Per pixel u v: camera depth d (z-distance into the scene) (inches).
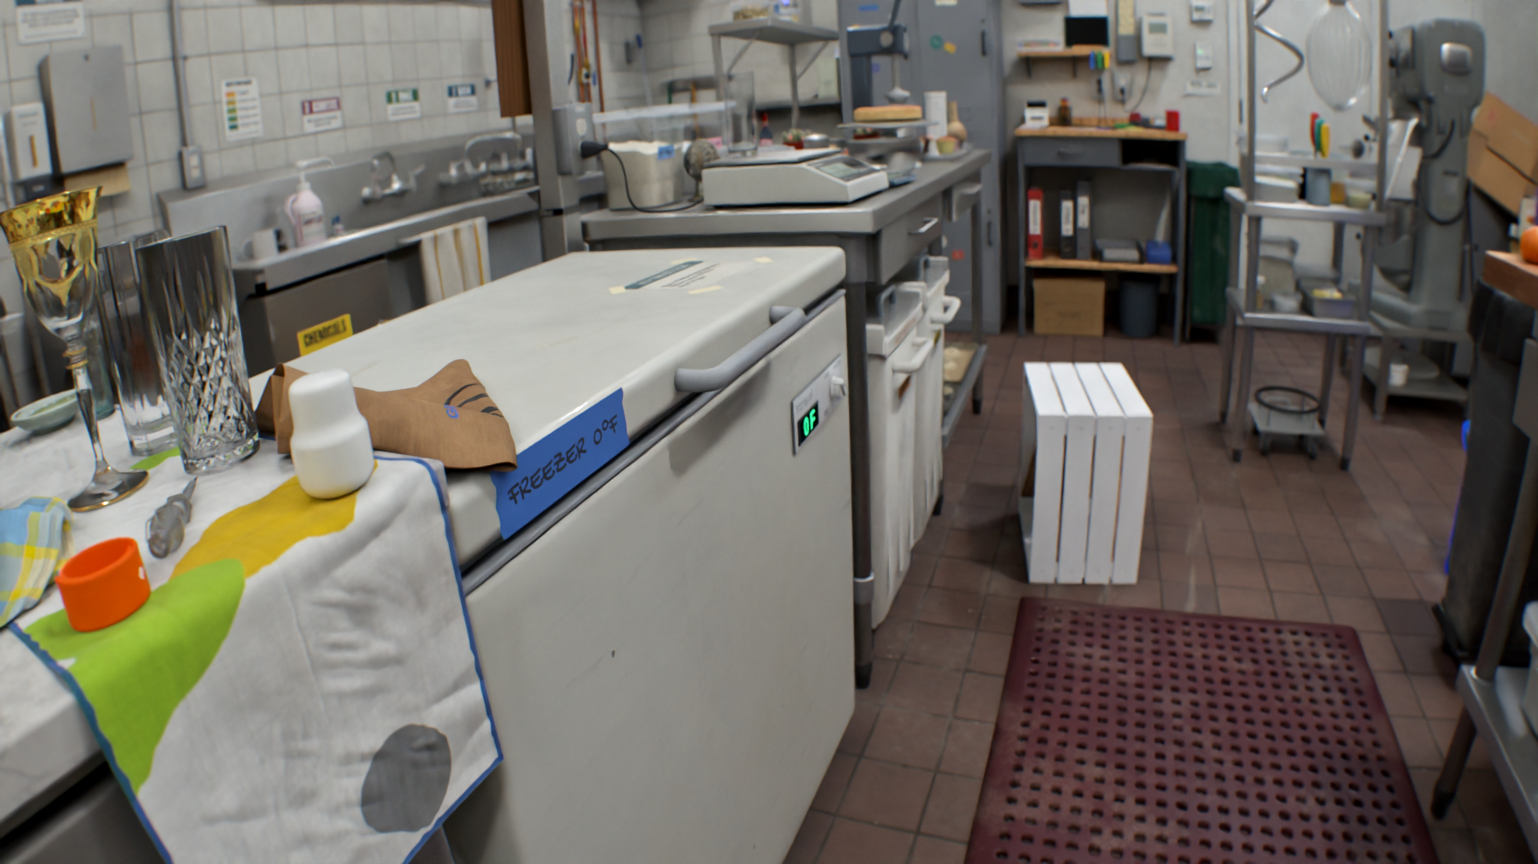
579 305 42.99
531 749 25.32
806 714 51.63
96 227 17.91
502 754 21.69
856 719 65.00
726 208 62.13
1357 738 50.63
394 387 31.98
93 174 78.11
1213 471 97.73
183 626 12.94
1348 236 140.65
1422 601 64.33
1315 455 95.53
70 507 18.09
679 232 61.87
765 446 42.46
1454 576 54.81
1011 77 164.83
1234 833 46.28
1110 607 73.76
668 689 33.94
